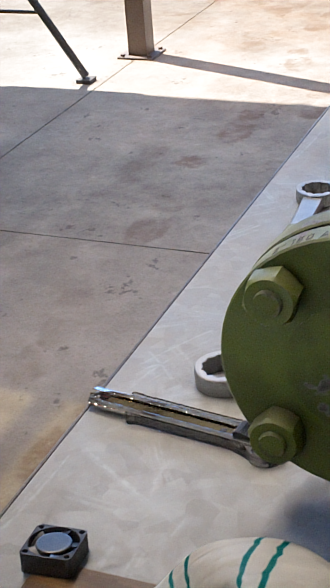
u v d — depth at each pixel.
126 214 3.201
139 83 4.266
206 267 0.948
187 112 3.935
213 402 0.769
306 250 0.573
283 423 0.611
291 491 0.679
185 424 0.736
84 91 4.228
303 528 0.648
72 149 3.693
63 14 5.290
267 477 0.692
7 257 3.009
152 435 0.740
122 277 2.858
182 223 3.121
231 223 3.098
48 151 3.693
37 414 2.338
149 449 0.727
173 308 0.890
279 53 4.485
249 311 0.583
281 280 0.571
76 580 0.620
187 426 0.734
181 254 2.951
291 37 4.675
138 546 0.644
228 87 4.148
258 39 4.683
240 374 0.623
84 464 0.717
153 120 3.886
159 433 0.741
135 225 3.131
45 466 0.718
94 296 2.779
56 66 4.544
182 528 0.656
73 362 2.510
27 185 3.446
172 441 0.733
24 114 4.042
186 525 0.658
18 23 5.203
